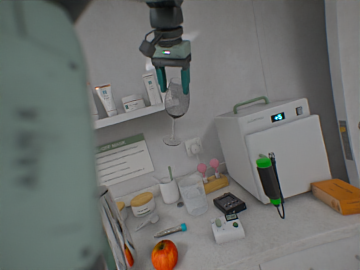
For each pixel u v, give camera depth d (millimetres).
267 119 643
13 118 86
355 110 835
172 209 806
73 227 91
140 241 672
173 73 922
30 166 85
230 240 559
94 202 103
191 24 906
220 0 911
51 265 81
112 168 936
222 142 872
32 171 85
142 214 817
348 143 862
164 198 864
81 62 125
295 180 651
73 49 123
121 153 932
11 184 79
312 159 649
